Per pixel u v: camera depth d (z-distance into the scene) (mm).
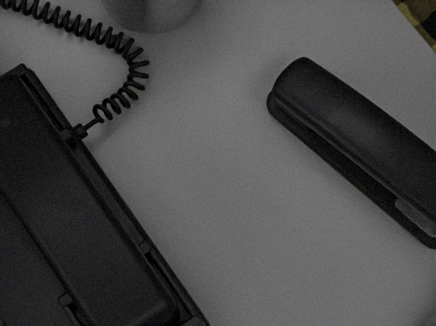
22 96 724
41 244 682
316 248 767
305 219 771
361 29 801
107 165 778
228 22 801
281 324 756
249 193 775
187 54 796
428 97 790
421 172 718
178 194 774
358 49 798
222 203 773
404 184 717
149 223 770
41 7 803
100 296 671
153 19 769
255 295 760
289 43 798
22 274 717
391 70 794
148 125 785
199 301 759
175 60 795
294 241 768
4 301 712
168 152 781
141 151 781
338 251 767
